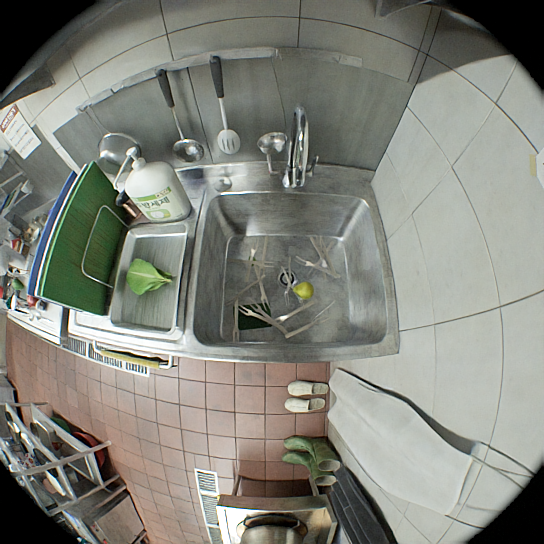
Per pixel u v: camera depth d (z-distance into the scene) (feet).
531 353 0.364
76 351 4.239
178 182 1.816
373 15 0.432
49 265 1.058
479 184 0.742
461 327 0.984
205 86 1.224
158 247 2.082
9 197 1.206
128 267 2.003
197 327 1.944
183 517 2.669
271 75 1.170
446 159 0.994
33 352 3.941
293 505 2.215
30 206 1.939
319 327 2.736
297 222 2.837
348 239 2.928
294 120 1.467
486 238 0.767
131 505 2.396
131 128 1.475
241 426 3.866
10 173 0.971
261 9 0.530
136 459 3.317
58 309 1.838
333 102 1.400
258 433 3.816
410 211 1.613
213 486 3.251
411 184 1.524
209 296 2.334
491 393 0.577
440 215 1.200
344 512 1.563
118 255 2.058
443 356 1.125
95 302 1.710
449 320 1.131
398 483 0.920
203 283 2.150
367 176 2.255
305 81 1.215
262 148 1.679
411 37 0.503
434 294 1.321
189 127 1.652
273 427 3.865
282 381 4.204
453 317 1.080
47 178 1.594
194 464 3.459
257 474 3.435
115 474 2.962
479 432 0.537
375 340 1.913
